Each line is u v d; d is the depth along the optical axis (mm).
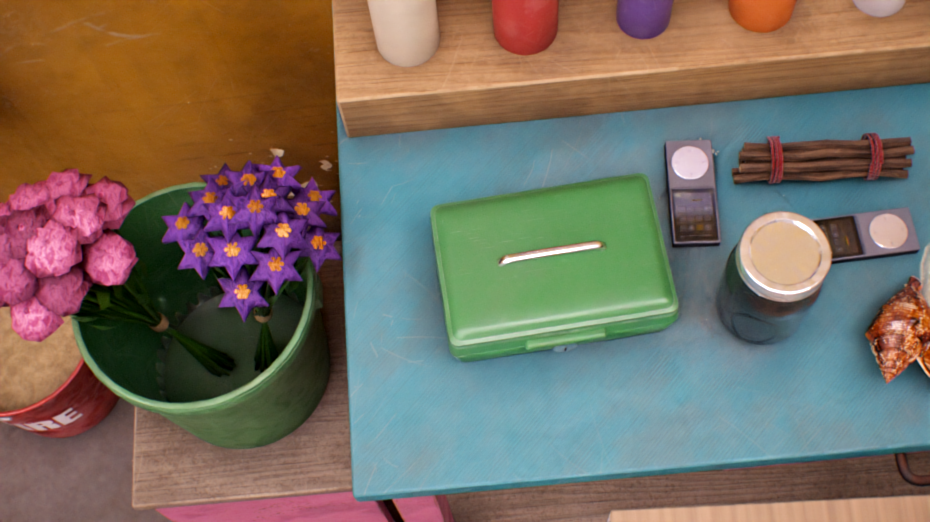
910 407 1019
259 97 1539
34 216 1021
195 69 1467
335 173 1749
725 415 1025
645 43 1093
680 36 1094
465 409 1040
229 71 1478
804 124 1131
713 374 1040
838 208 1095
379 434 1036
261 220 1012
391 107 1103
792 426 1018
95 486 1830
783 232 946
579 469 1014
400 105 1101
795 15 1096
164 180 1728
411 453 1027
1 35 1371
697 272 1078
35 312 1026
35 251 1006
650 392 1037
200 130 1604
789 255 938
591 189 1041
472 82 1087
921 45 1078
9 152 1619
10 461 1852
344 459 1355
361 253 1103
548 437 1026
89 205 1031
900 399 1022
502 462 1020
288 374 1196
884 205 1094
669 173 1107
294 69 1485
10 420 1668
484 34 1106
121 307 1151
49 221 1017
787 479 1560
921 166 1107
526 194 1046
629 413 1031
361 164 1140
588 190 1041
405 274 1093
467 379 1051
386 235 1109
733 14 1094
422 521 1284
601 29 1102
